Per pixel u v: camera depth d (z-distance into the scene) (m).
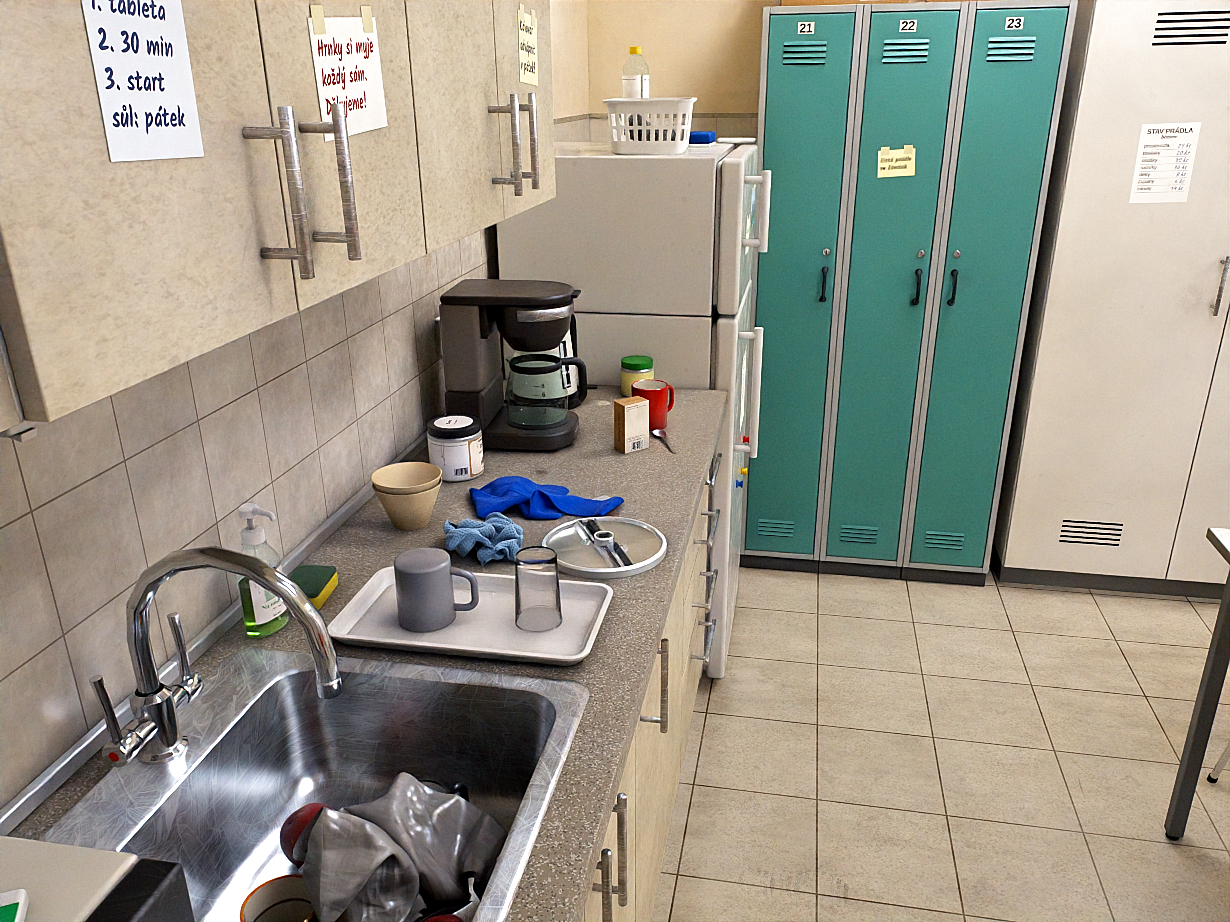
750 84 3.326
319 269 0.931
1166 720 2.653
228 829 1.172
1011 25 2.695
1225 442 2.999
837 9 2.759
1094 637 3.043
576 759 1.115
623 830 1.183
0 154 0.562
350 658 1.308
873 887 2.113
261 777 1.240
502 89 1.432
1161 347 2.930
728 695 2.769
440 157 1.213
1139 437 3.040
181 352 0.733
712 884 2.123
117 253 0.660
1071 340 2.969
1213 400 2.959
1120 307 2.909
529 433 2.019
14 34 0.567
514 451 2.041
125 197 0.664
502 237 2.404
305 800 1.304
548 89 1.674
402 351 1.951
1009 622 3.129
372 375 1.822
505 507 1.729
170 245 0.713
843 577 3.417
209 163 0.753
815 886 2.116
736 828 2.280
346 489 1.747
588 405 2.326
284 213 0.867
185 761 1.115
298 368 1.554
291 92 0.863
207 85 0.745
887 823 2.293
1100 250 2.861
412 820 1.124
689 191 2.280
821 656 2.952
